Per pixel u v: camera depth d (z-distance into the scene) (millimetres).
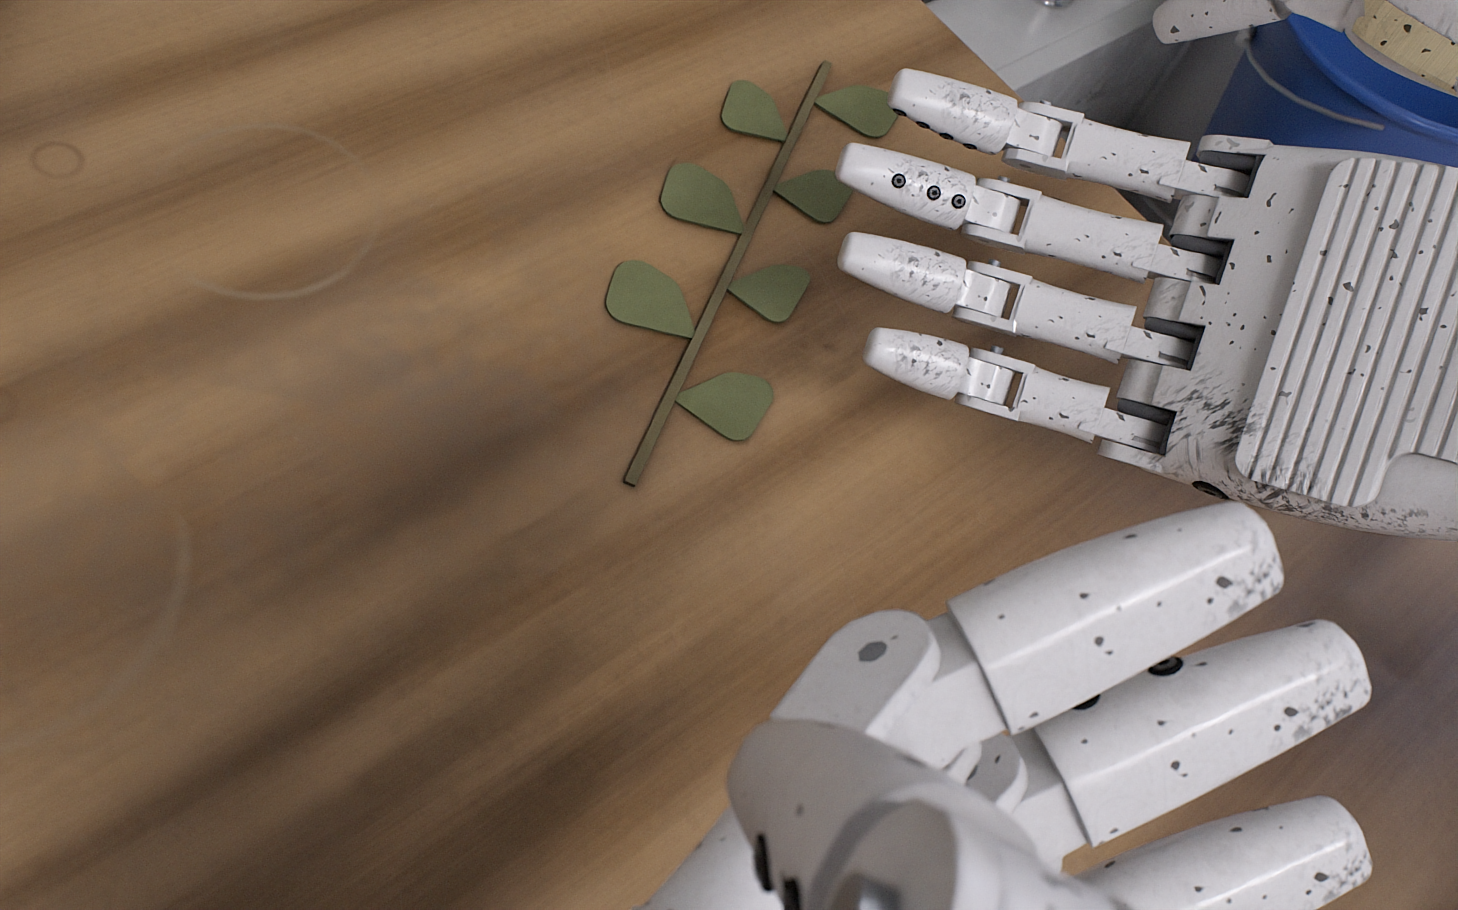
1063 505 356
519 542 316
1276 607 353
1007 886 57
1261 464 262
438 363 337
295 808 274
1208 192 288
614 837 285
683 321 359
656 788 292
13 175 340
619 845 284
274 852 269
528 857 279
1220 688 125
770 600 322
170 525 300
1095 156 295
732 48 421
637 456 333
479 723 291
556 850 281
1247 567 115
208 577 296
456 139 377
